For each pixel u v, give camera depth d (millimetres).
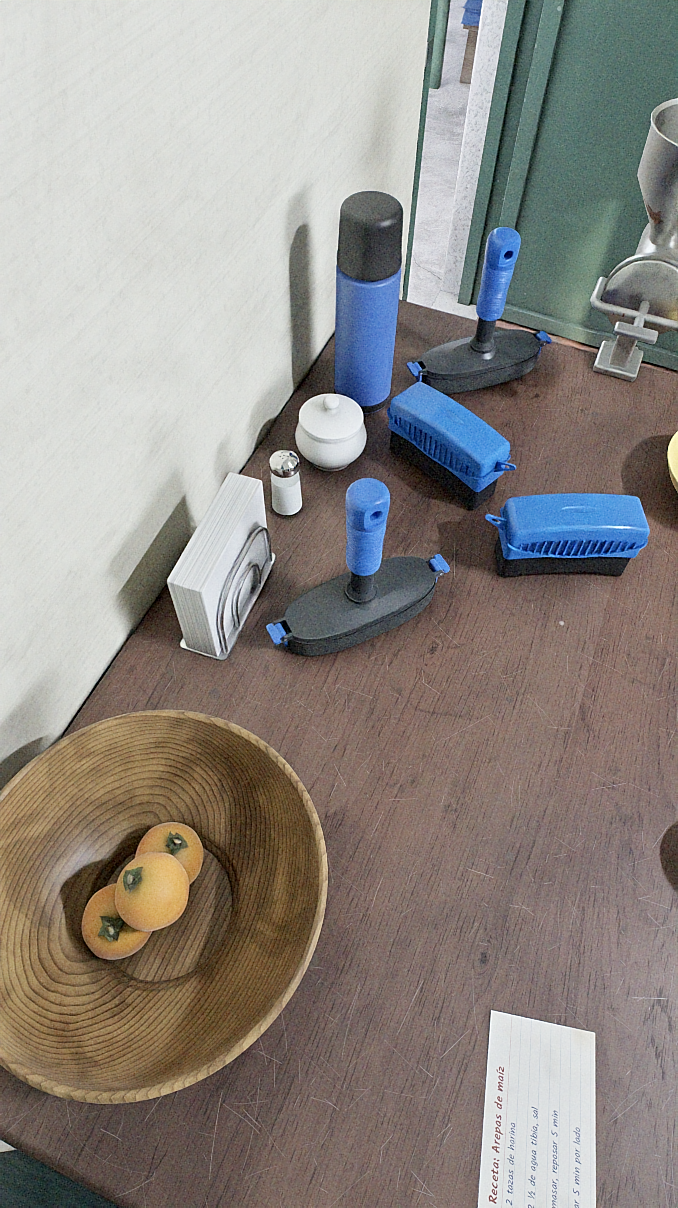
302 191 860
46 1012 570
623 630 834
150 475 751
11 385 526
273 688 783
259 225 790
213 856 679
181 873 595
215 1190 556
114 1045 562
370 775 734
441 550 889
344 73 860
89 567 702
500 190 2071
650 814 720
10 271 490
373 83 949
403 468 960
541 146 1916
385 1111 585
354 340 916
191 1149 569
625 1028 621
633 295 890
